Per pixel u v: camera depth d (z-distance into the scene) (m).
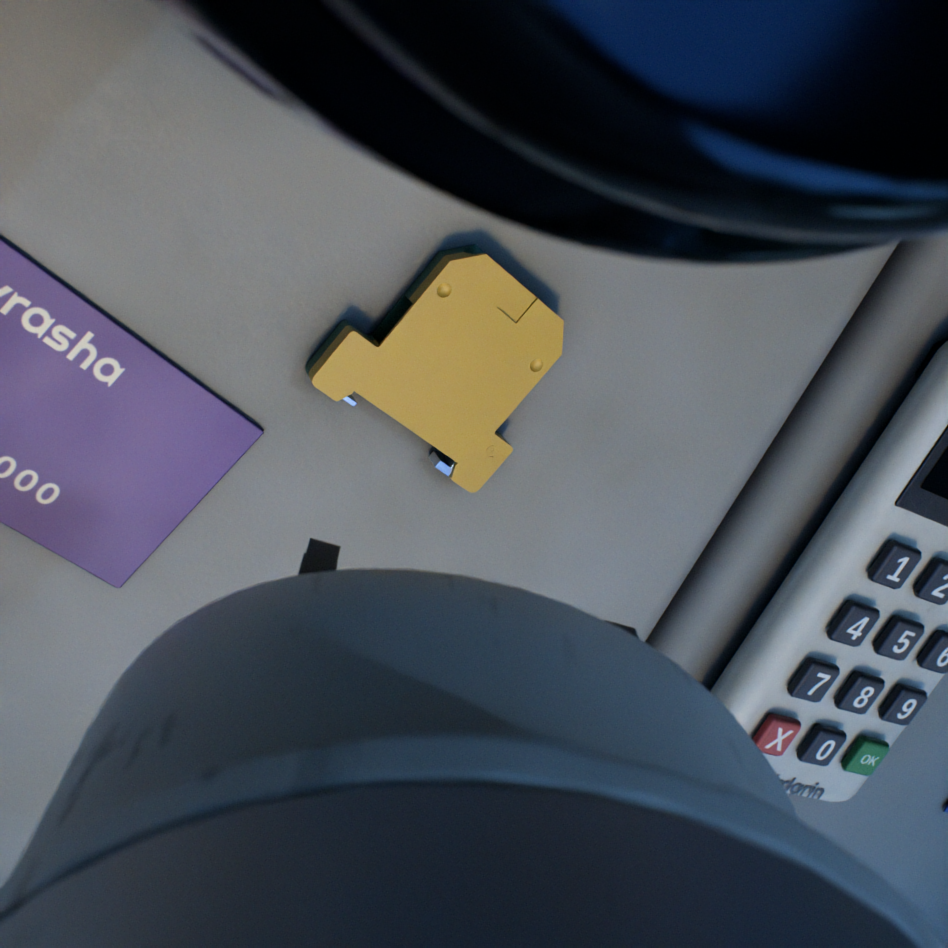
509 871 0.054
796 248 0.065
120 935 0.055
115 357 0.249
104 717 0.101
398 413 0.272
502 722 0.088
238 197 0.243
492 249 0.269
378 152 0.055
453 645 0.098
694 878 0.057
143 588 0.281
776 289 0.303
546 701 0.093
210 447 0.267
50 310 0.239
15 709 0.285
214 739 0.086
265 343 0.261
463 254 0.261
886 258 0.312
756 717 0.355
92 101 0.224
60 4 0.214
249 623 0.103
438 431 0.278
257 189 0.243
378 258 0.260
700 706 0.107
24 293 0.236
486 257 0.260
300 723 0.086
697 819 0.062
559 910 0.052
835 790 0.388
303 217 0.250
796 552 0.354
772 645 0.347
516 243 0.270
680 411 0.312
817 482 0.343
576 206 0.058
